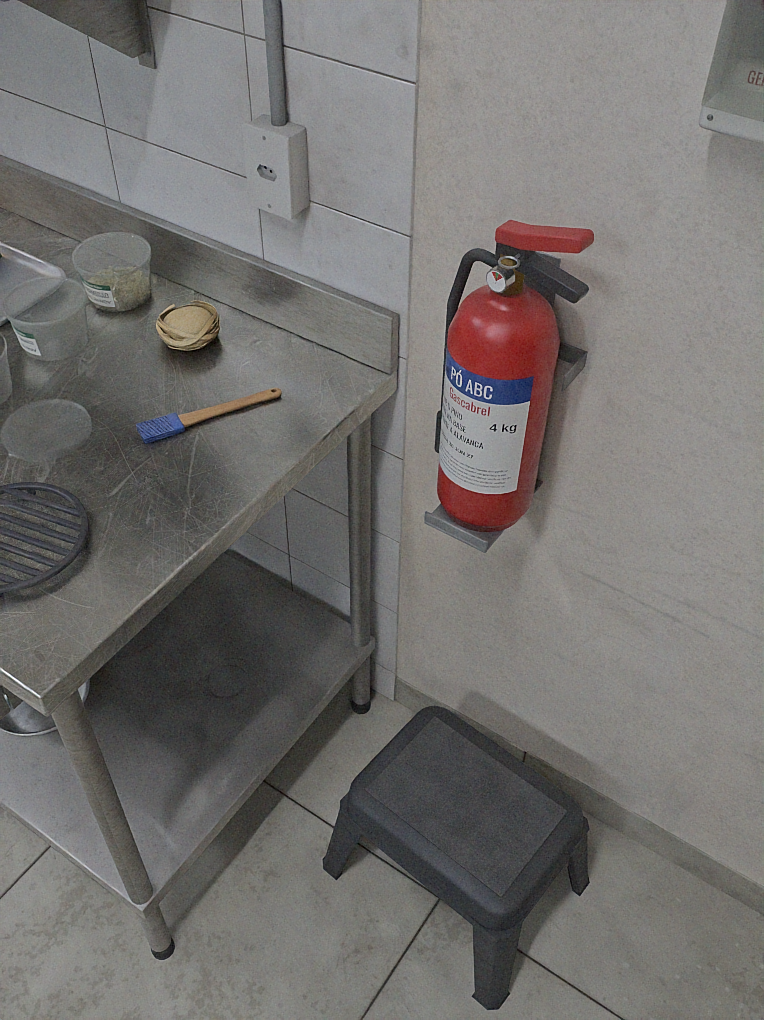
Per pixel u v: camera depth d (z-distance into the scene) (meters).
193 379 1.434
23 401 1.397
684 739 1.607
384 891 1.802
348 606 1.956
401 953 1.726
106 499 1.262
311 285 1.427
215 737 1.755
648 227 1.095
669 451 1.268
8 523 1.232
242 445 1.335
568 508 1.438
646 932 1.753
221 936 1.744
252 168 1.318
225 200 1.453
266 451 1.327
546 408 1.235
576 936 1.748
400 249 1.314
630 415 1.269
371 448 1.608
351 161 1.272
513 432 1.219
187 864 1.610
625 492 1.355
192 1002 1.668
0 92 1.607
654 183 1.060
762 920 1.769
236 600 1.972
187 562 1.190
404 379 1.463
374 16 1.125
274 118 1.272
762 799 1.584
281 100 1.256
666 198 1.062
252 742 1.749
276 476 1.293
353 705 2.059
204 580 2.008
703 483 1.267
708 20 0.931
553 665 1.692
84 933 1.746
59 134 1.585
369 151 1.245
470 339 1.150
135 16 1.318
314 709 1.798
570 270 1.189
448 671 1.901
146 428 1.342
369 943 1.737
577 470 1.382
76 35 1.425
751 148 0.979
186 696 1.814
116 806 1.339
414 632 1.887
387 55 1.146
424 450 1.547
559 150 1.101
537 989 1.685
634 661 1.561
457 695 1.936
